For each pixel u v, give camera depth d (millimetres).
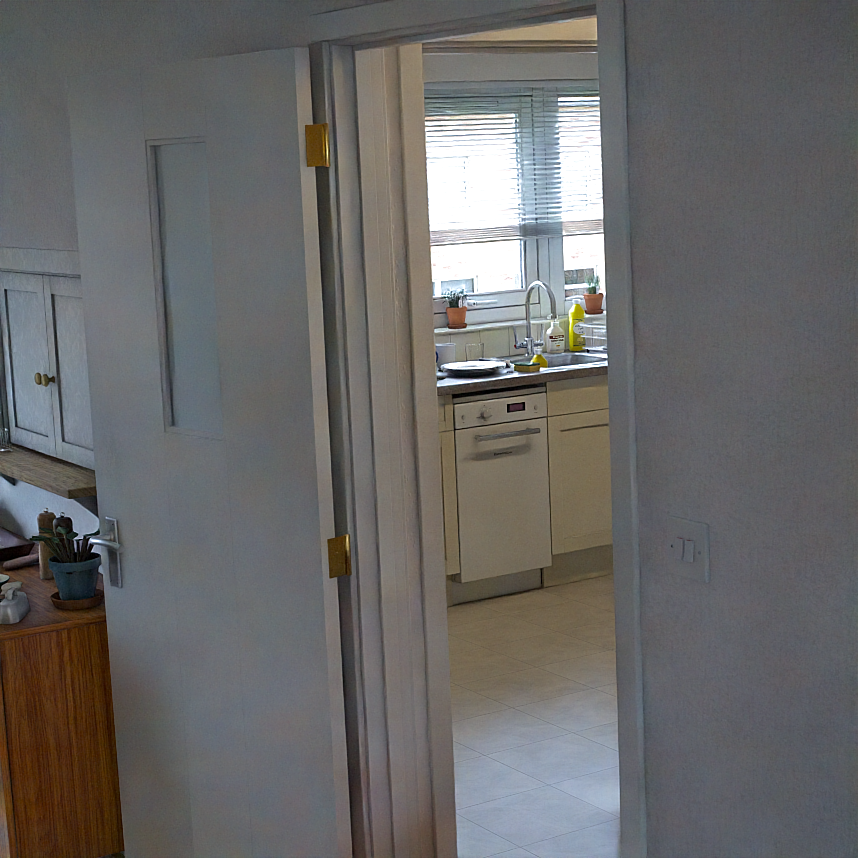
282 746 3532
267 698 3548
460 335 7657
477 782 5140
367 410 3374
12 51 4700
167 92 3522
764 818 2482
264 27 3470
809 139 2252
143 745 3932
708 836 2594
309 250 3271
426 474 3514
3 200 4898
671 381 2544
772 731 2447
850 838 2339
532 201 7819
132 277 3706
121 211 3704
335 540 3366
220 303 3484
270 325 3372
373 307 3345
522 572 7346
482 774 5204
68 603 4155
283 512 3422
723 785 2551
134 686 3925
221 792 3721
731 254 2403
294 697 3479
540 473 7236
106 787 4164
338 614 3391
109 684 4141
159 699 3854
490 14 2813
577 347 7858
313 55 3286
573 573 7466
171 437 3678
